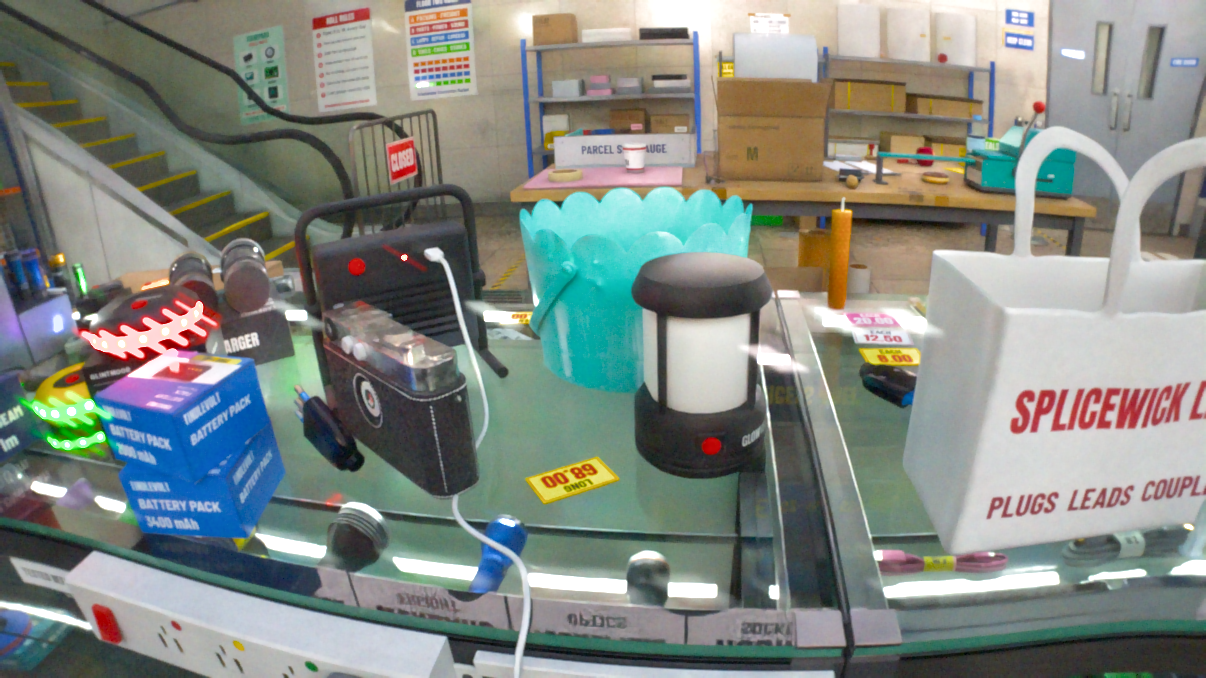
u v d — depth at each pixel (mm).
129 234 3732
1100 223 4996
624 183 1934
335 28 5359
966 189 1878
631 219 639
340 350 435
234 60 5585
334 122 4410
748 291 370
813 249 2450
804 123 1900
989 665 269
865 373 499
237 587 325
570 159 2308
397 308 527
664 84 4779
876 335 599
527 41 5228
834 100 4600
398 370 380
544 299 513
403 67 5440
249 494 367
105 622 316
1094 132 4713
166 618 305
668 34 4660
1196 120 4477
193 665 320
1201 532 276
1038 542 313
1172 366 264
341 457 411
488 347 591
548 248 490
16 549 367
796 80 2104
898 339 588
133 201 3744
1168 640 251
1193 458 287
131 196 3768
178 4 5412
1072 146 345
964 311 314
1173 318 252
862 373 508
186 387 344
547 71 5306
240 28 5452
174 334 424
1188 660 254
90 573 325
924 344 366
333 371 453
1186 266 335
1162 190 4760
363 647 296
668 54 5119
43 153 3603
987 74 4732
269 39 5461
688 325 376
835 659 278
